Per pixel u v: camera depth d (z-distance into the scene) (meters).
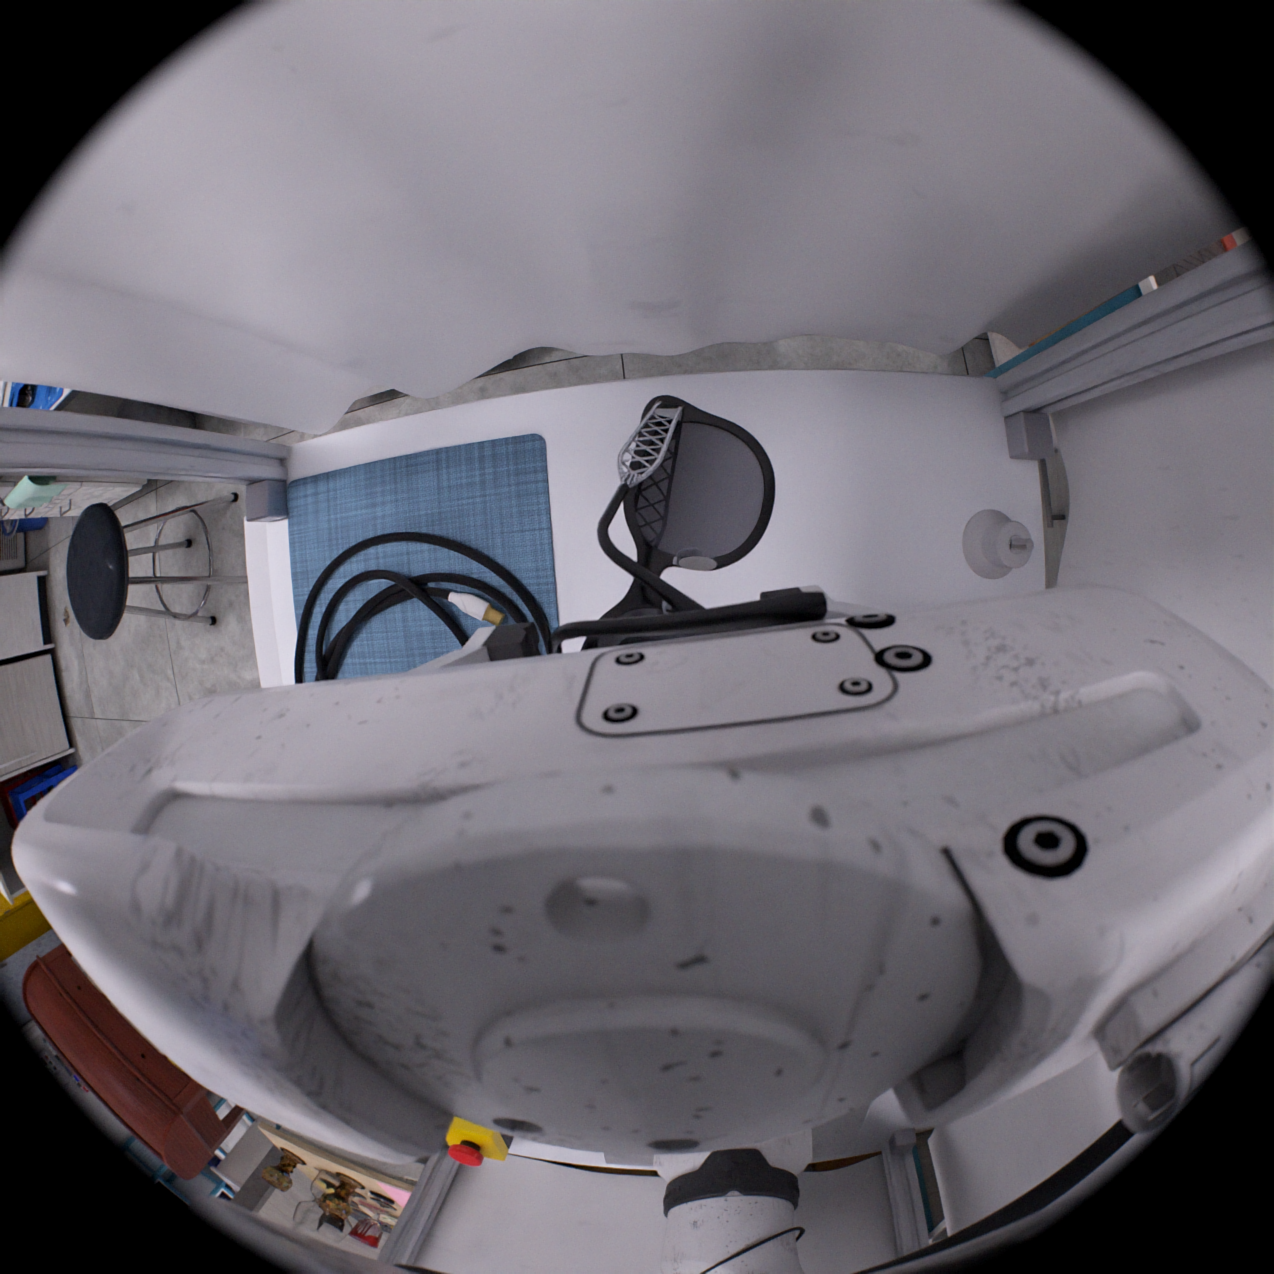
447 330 0.287
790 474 0.349
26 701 1.377
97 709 1.585
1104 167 0.082
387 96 0.087
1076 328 0.569
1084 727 0.051
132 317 0.156
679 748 0.061
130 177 0.069
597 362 1.179
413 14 0.057
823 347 1.112
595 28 0.075
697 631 0.101
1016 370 0.286
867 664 0.072
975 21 0.050
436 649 0.393
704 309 0.284
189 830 0.056
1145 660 0.055
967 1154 0.284
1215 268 0.082
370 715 0.079
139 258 0.105
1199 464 0.172
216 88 0.058
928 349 0.318
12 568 1.498
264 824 0.058
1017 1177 0.188
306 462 0.391
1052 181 0.106
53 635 1.605
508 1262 0.295
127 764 0.065
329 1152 0.796
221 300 0.159
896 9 0.059
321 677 0.395
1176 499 0.199
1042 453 0.297
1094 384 0.213
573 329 0.302
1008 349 0.880
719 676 0.076
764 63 0.095
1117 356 0.178
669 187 0.160
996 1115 0.277
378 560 0.390
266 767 0.067
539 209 0.166
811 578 0.356
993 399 0.321
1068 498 0.695
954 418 0.328
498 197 0.153
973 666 0.066
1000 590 0.339
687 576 0.366
